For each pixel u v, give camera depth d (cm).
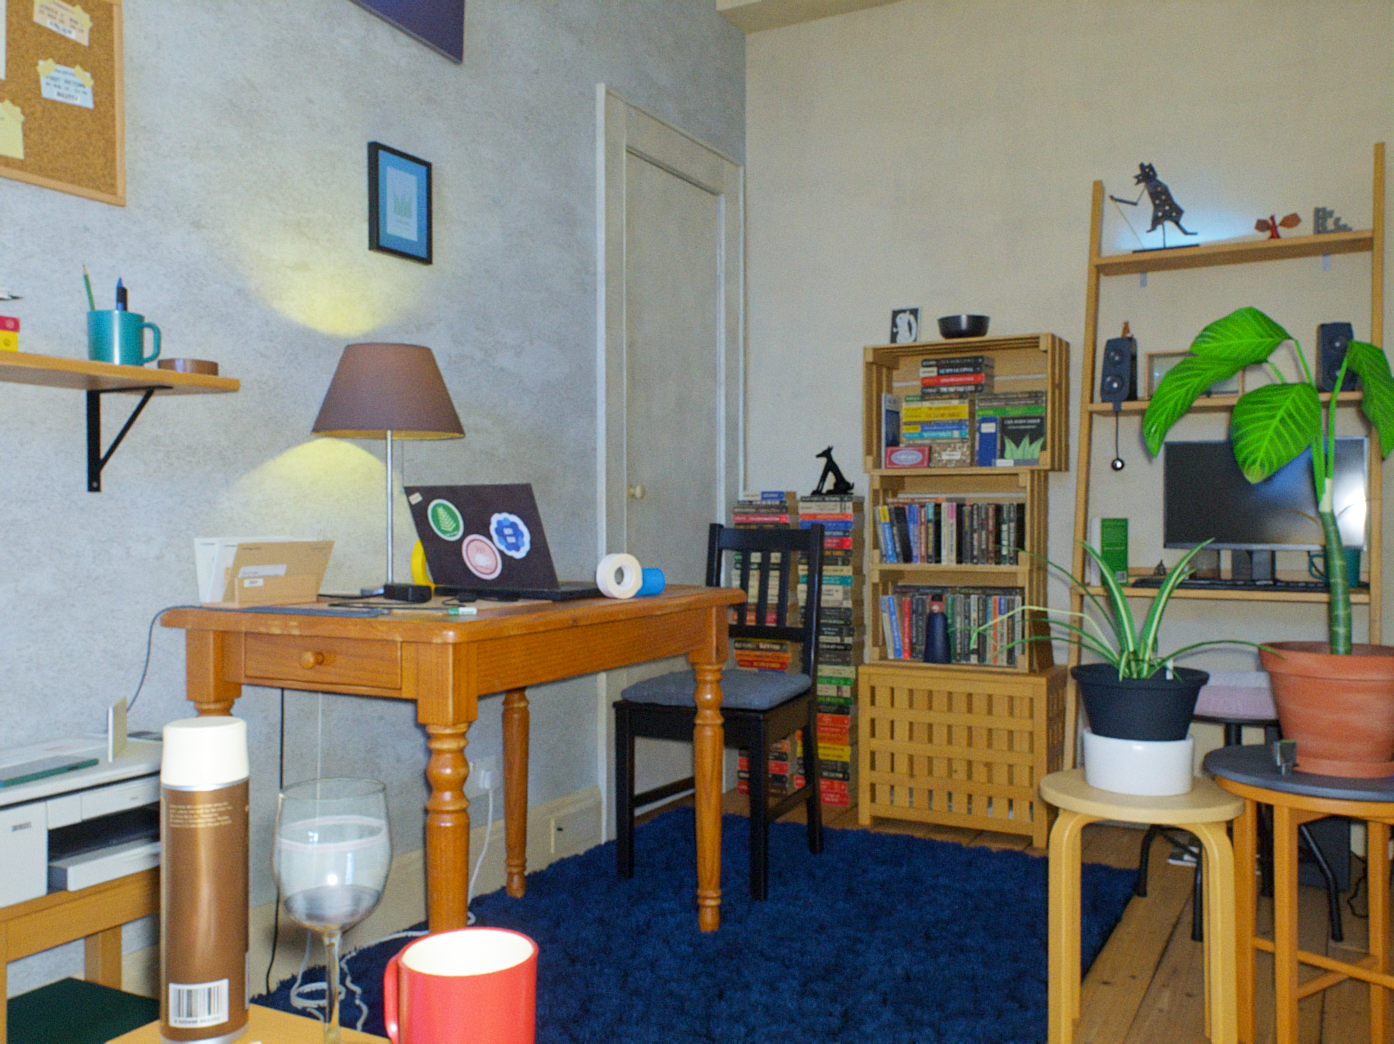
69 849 161.5
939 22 381.4
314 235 243.2
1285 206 336.2
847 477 397.6
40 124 192.4
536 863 306.7
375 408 227.1
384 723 261.2
